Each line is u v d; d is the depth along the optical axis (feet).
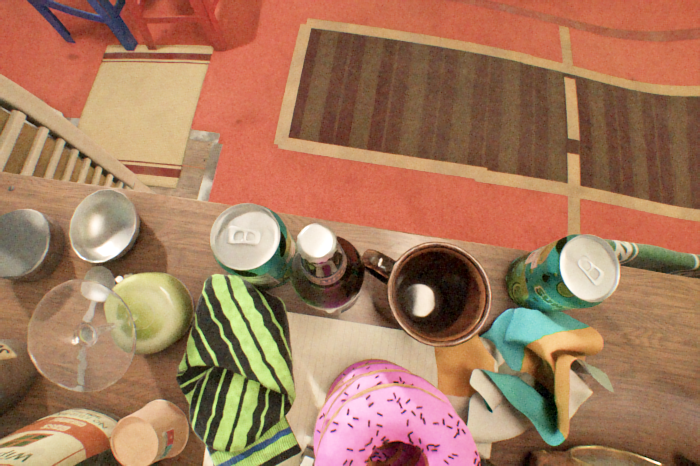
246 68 4.776
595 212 4.391
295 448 1.253
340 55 4.831
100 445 1.083
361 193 4.409
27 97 2.094
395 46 4.873
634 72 4.885
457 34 4.939
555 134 4.614
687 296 1.409
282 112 4.631
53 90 4.711
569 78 4.817
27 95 2.093
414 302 1.369
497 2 5.099
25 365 1.271
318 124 4.602
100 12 4.232
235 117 4.614
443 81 4.761
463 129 4.609
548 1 5.142
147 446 1.091
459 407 1.261
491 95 4.724
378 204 4.380
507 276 1.382
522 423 1.250
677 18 5.073
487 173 4.478
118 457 1.076
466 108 4.676
